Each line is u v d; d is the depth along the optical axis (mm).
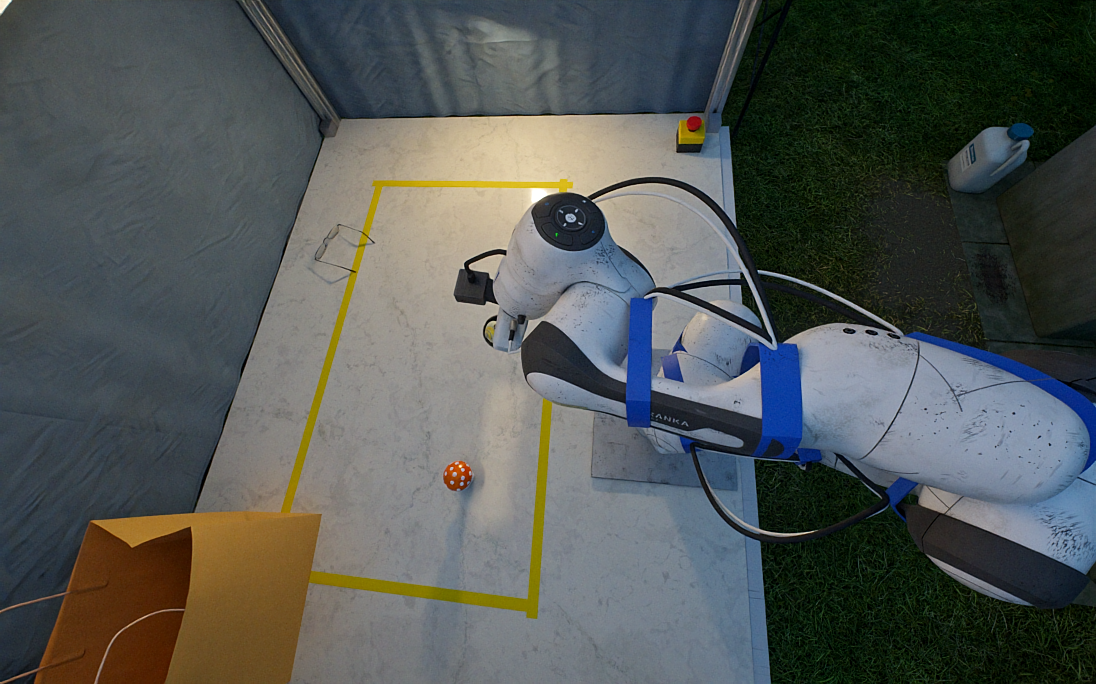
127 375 825
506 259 470
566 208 384
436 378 1031
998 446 271
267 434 1026
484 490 927
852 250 1821
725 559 834
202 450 995
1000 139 1696
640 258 1088
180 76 900
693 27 1020
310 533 906
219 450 1024
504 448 955
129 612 723
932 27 2224
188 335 948
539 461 937
